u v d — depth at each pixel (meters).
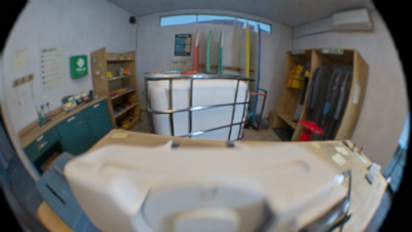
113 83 1.994
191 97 0.792
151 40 2.436
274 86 2.710
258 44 1.845
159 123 0.819
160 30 2.316
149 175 0.062
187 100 0.814
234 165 0.070
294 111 2.362
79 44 0.906
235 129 1.189
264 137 2.263
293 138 1.759
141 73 2.833
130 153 0.084
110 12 1.206
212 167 0.069
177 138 0.543
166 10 2.041
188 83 0.812
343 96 0.674
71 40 0.725
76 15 0.568
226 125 1.057
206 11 2.051
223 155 0.085
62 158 0.195
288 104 2.310
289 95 2.217
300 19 1.328
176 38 2.409
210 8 1.992
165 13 2.098
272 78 2.627
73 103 0.938
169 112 0.750
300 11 1.057
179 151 0.093
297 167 0.059
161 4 1.709
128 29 1.961
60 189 0.112
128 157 0.077
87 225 0.098
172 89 0.713
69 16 0.460
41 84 0.458
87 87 1.335
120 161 0.069
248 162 0.072
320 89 1.139
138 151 0.089
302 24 1.480
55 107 0.754
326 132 1.039
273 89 2.748
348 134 0.741
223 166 0.070
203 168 0.068
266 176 0.057
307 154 0.068
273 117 2.741
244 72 2.181
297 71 1.712
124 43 2.012
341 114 0.768
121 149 0.090
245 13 1.971
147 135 0.548
